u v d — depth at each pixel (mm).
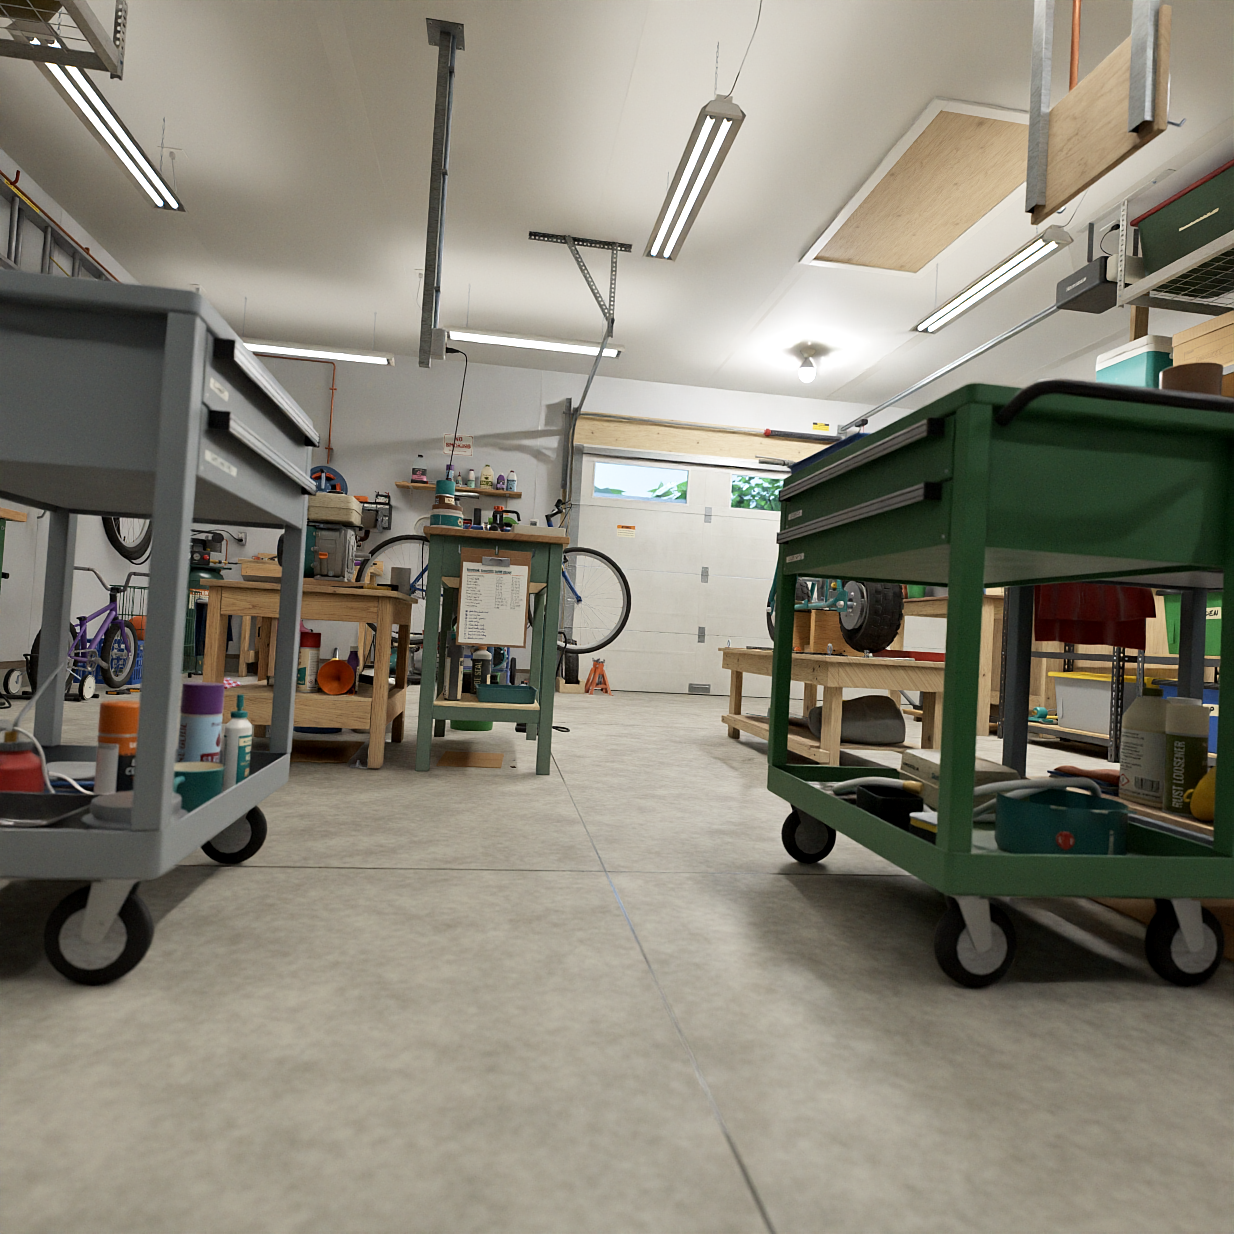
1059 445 1197
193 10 3116
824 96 3396
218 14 3130
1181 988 1232
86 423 1026
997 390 1150
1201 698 1953
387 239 4884
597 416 7141
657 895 1532
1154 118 1497
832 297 5335
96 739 2948
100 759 1249
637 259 4958
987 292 4297
